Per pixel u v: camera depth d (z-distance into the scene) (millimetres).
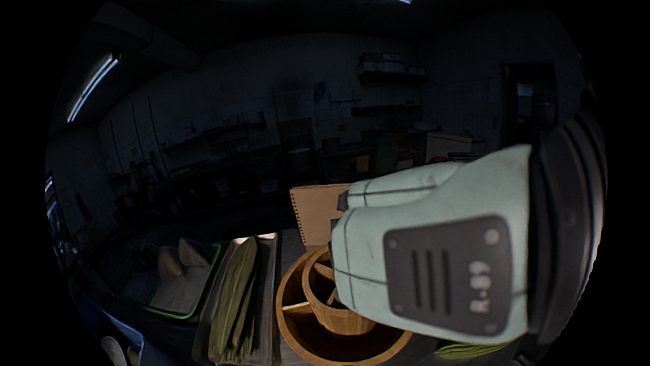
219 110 2207
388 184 63
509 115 1374
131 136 1760
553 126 1188
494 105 1431
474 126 1896
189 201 2203
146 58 1029
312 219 423
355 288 60
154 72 1472
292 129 2612
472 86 1691
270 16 1446
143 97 1628
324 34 2131
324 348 171
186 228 1927
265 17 1440
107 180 1618
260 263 397
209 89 2035
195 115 2109
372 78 2586
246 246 428
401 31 2051
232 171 2612
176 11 648
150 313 174
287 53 2142
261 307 274
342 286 69
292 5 1310
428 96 2714
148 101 1701
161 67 1477
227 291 273
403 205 54
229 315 217
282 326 161
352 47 2307
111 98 1091
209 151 2387
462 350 102
